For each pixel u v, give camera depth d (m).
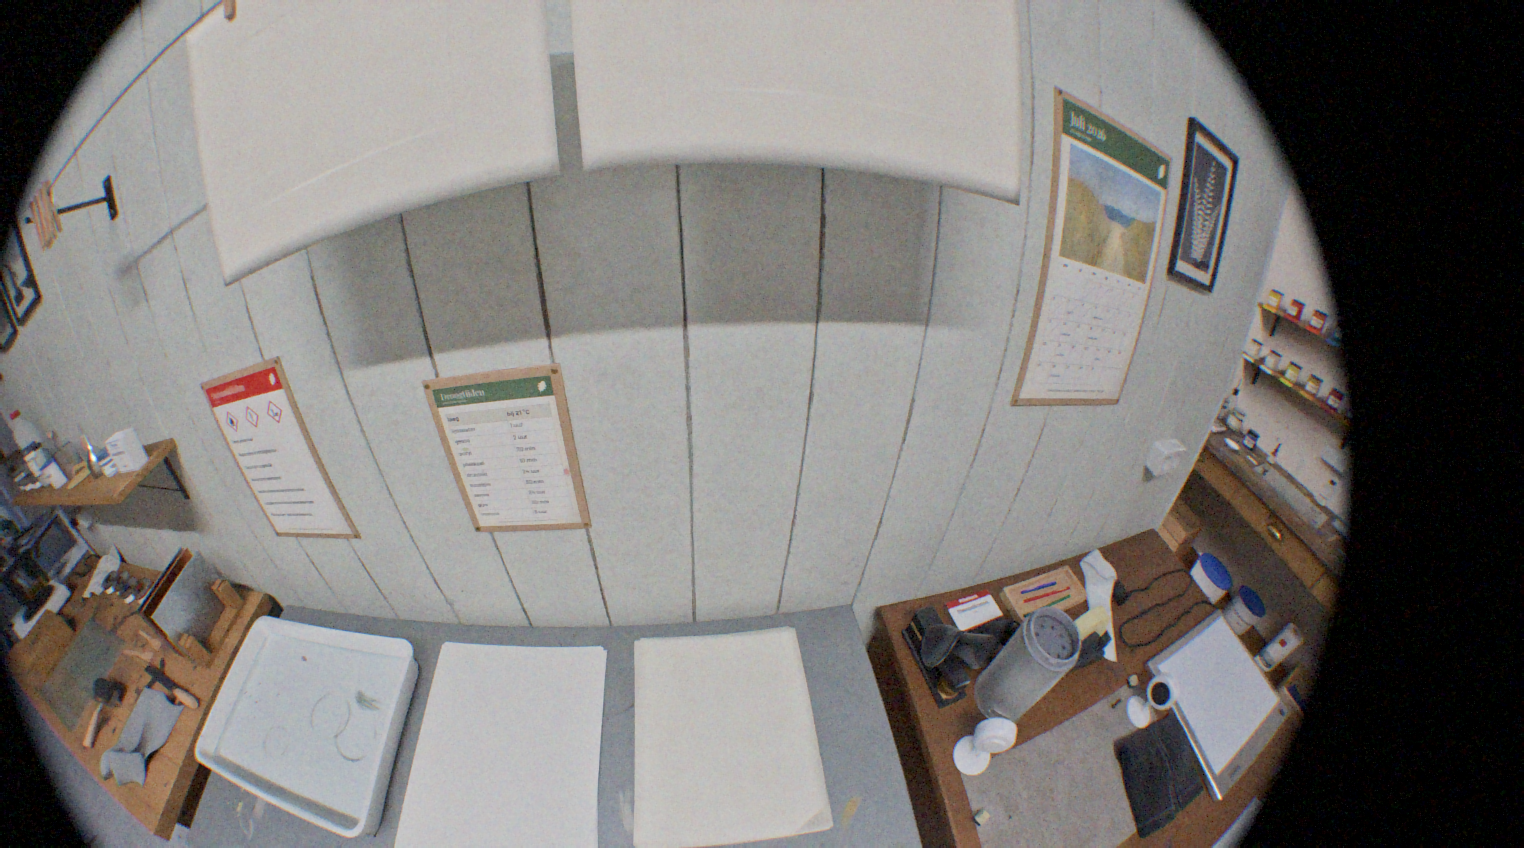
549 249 0.401
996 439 0.540
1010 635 0.543
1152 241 0.331
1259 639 0.634
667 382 0.488
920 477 0.574
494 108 0.209
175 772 0.315
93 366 0.371
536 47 0.187
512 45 0.184
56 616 0.398
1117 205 0.317
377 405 0.488
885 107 0.208
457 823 0.430
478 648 0.682
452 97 0.200
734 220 0.390
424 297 0.418
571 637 0.709
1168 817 0.207
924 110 0.205
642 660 0.652
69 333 0.316
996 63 0.171
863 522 0.618
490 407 0.493
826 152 0.230
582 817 0.455
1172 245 0.325
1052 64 0.237
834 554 0.654
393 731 0.514
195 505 0.583
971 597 0.665
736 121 0.221
